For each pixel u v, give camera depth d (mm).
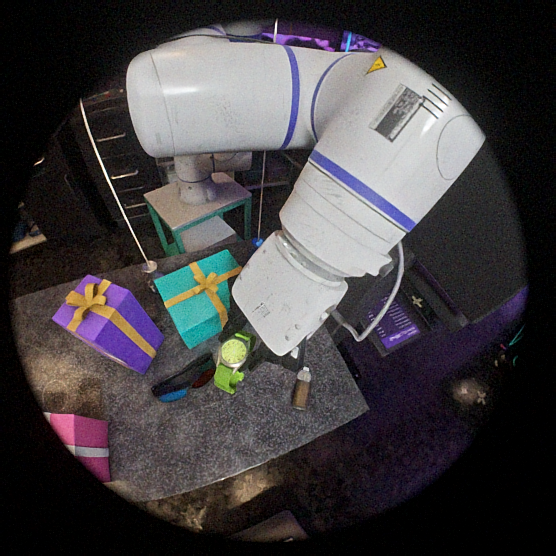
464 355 1374
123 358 406
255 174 2010
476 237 307
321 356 563
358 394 516
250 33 482
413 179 126
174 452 417
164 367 514
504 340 1458
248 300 245
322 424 473
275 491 918
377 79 117
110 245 1653
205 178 1013
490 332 1493
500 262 279
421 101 105
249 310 246
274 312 221
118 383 480
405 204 135
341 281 201
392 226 146
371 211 140
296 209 168
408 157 120
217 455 423
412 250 461
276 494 911
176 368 515
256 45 163
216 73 155
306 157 1849
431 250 410
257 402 490
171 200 1082
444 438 1072
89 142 1156
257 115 181
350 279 579
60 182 1228
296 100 179
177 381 499
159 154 198
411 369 1302
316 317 202
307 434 460
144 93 148
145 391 479
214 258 585
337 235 154
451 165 121
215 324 527
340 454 1026
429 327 741
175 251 1388
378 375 1270
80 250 1601
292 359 236
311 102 181
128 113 1134
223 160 952
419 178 125
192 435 440
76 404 440
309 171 160
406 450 1041
